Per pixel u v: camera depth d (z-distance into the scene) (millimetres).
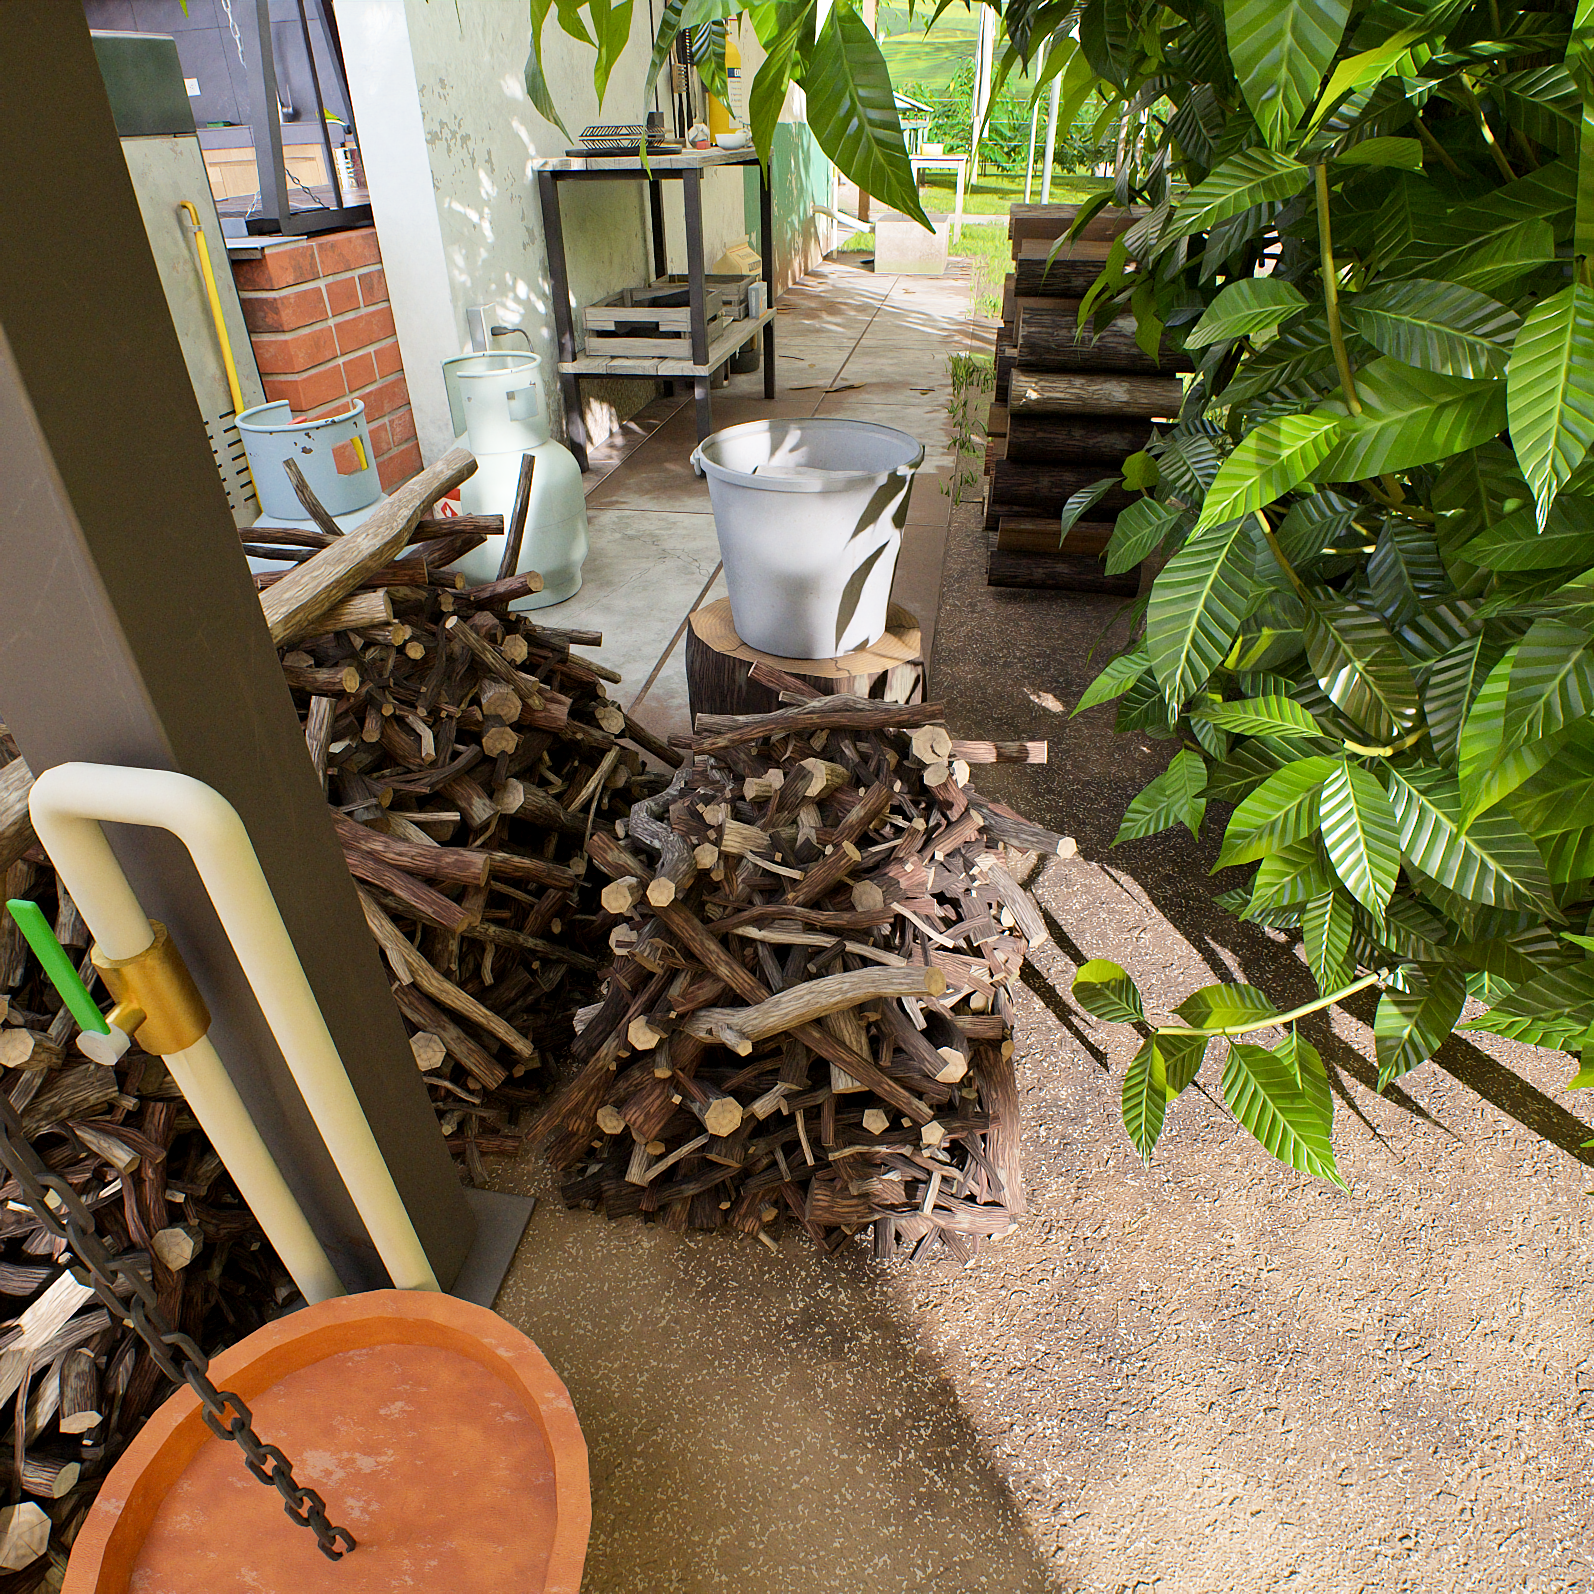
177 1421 601
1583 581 537
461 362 1911
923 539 2344
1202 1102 1025
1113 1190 942
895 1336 830
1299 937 1228
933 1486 734
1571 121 665
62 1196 347
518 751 1081
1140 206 1959
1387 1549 688
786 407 3384
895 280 5987
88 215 398
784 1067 803
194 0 4316
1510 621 757
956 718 1671
